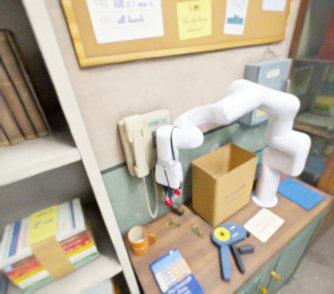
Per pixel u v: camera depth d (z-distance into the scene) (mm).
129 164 687
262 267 739
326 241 1663
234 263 738
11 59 290
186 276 690
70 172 607
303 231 898
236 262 740
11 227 453
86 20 474
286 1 816
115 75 575
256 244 797
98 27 493
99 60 521
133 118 581
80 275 478
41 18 222
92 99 568
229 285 674
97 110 588
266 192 932
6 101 321
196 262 752
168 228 897
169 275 697
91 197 687
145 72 621
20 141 342
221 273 710
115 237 435
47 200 604
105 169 688
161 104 703
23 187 550
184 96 745
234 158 978
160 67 642
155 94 673
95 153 642
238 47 792
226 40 729
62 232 430
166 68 656
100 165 670
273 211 935
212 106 642
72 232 435
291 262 1084
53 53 241
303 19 885
